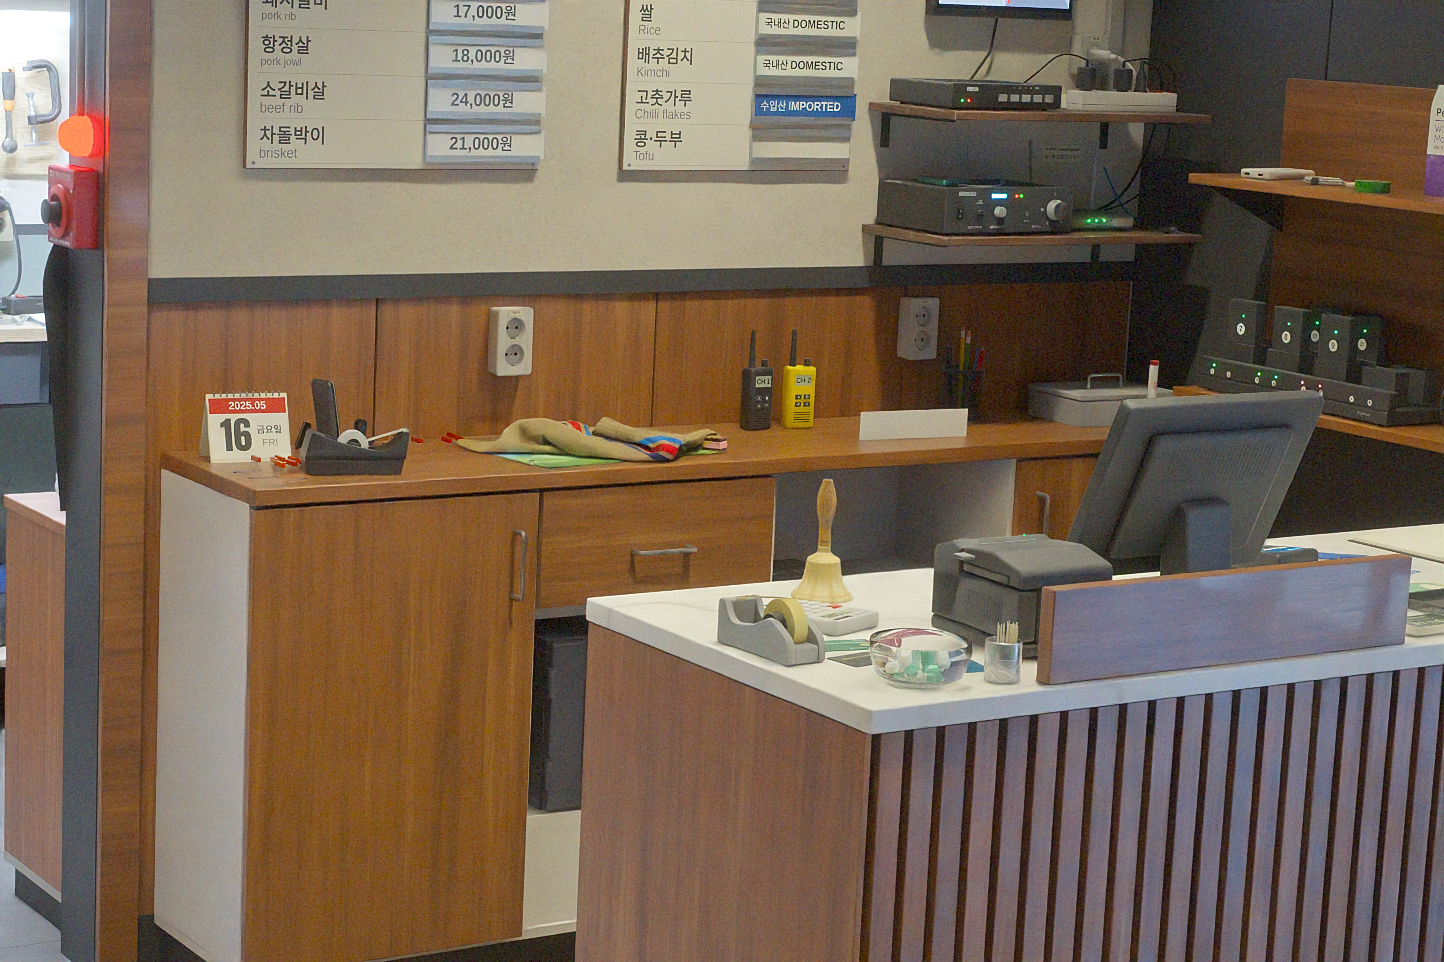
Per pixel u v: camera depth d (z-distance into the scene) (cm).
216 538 479.5
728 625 365.0
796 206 558.3
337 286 508.3
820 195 560.9
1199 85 586.8
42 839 532.4
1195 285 590.9
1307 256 562.9
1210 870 373.0
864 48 560.6
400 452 484.1
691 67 539.0
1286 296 568.2
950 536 568.5
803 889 351.1
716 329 553.2
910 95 555.5
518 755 501.7
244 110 493.8
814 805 348.2
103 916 503.4
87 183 483.3
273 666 473.6
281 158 498.1
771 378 550.2
